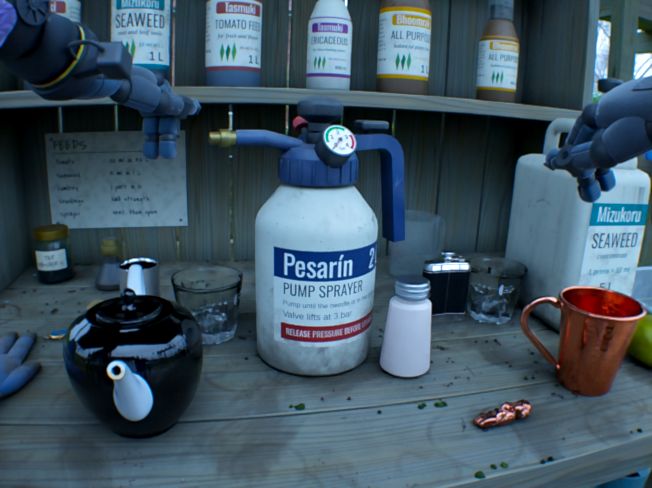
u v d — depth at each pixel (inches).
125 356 13.72
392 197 21.93
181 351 14.84
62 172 30.96
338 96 26.08
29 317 23.93
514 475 14.74
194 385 15.83
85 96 14.00
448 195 38.05
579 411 17.91
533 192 26.30
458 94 35.92
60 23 11.26
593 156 11.87
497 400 18.84
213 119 32.51
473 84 35.96
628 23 35.56
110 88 14.22
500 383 20.11
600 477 18.41
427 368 20.67
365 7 32.60
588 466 15.64
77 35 12.33
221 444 15.69
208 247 34.91
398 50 28.88
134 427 14.67
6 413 15.83
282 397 18.72
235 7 26.05
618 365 18.43
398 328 19.93
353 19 32.67
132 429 14.76
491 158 38.02
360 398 18.88
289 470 14.67
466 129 36.85
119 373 12.48
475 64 35.55
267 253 19.42
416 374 20.25
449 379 20.43
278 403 18.30
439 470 14.83
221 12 26.11
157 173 32.55
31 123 29.63
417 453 15.67
